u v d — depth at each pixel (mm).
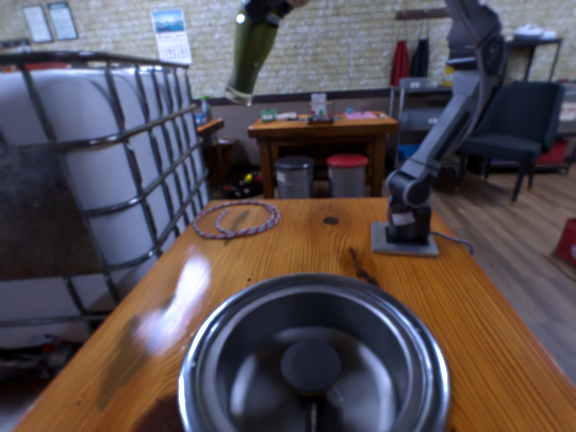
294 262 649
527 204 2473
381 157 2456
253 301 550
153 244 1139
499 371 391
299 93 3312
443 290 541
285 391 506
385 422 445
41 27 3242
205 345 457
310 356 461
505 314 479
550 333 1288
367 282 574
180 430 347
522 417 337
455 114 583
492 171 3278
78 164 872
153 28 3169
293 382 426
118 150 945
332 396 494
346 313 564
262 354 566
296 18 3017
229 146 3317
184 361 428
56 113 809
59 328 1133
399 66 3071
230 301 537
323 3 2934
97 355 452
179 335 480
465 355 416
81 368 432
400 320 482
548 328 1313
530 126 2531
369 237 728
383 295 529
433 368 395
